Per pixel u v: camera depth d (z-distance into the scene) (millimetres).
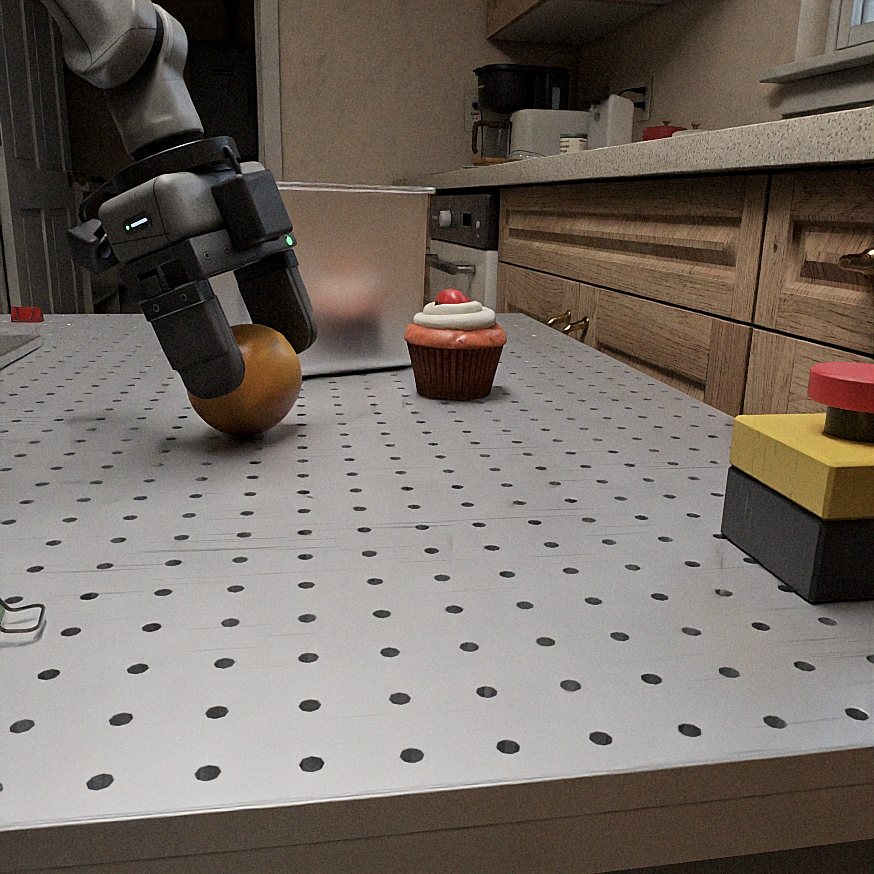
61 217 3288
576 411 571
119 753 208
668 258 975
